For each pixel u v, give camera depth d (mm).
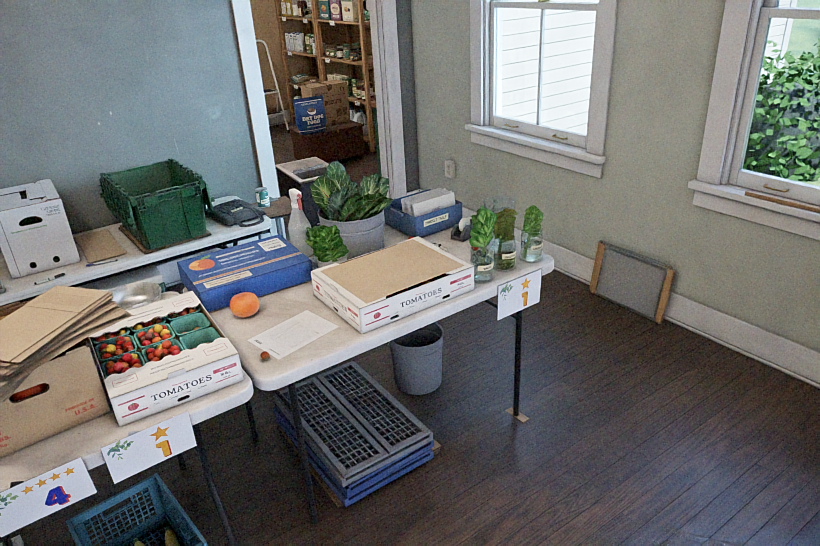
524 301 2321
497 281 2218
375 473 2288
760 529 2101
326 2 6384
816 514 2144
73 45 3225
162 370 1667
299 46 7197
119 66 3382
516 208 4043
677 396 2739
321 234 2178
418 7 4241
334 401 2564
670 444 2479
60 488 1507
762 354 2920
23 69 3136
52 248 3071
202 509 2302
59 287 1717
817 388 2740
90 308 1612
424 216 2563
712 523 2132
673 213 3102
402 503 2280
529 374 2937
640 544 2072
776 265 2756
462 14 3909
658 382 2834
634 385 2823
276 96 7703
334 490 2292
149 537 2192
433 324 2897
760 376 2835
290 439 2581
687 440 2494
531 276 2292
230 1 3602
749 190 2718
